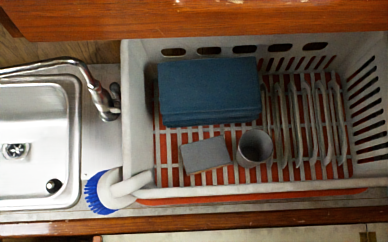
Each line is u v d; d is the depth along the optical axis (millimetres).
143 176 585
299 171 711
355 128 703
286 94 734
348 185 576
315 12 263
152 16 259
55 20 258
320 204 703
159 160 703
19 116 870
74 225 681
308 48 728
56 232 678
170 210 697
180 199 679
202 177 699
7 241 864
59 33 274
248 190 572
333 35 644
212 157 675
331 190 689
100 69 747
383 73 630
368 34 646
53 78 740
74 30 271
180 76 633
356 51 686
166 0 244
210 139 681
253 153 703
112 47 692
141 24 268
